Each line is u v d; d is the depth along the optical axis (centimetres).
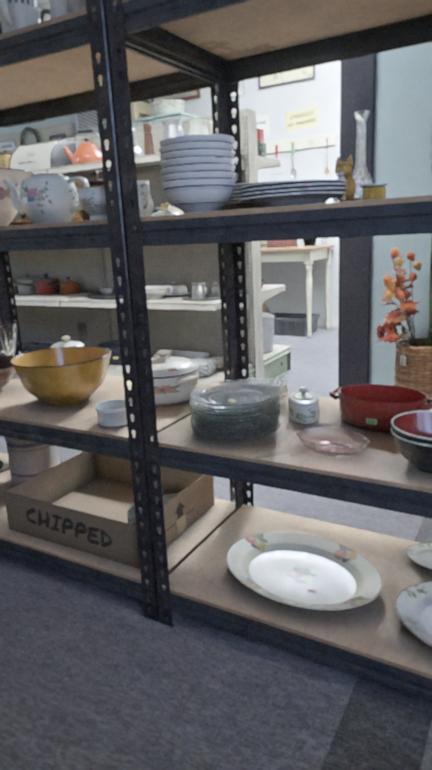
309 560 140.7
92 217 124.6
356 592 127.1
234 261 155.2
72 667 125.0
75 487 188.1
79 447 137.4
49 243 126.4
